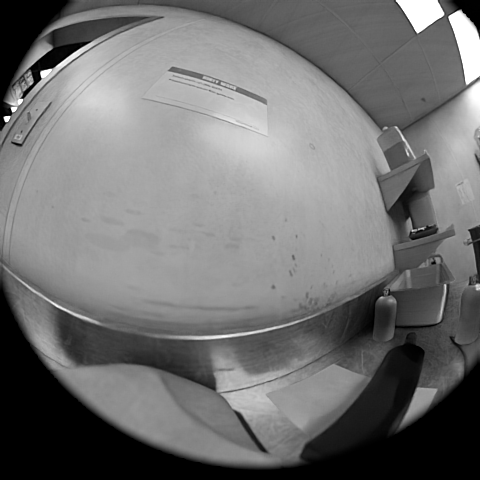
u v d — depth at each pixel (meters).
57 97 0.091
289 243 0.257
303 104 0.506
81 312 0.062
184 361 0.094
